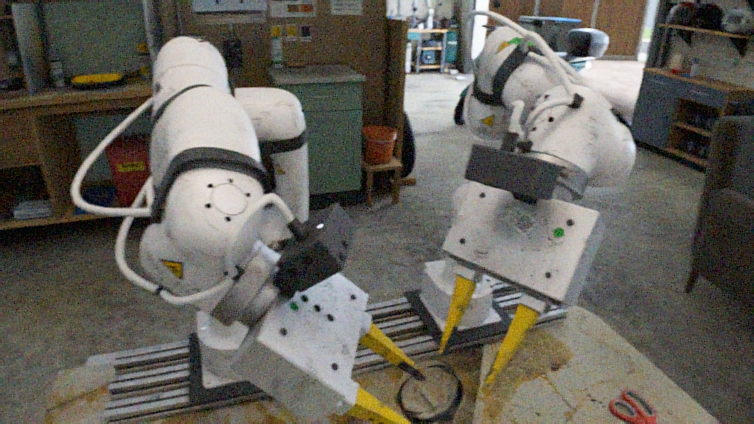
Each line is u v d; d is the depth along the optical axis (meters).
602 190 3.432
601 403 0.745
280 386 0.352
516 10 10.408
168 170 0.332
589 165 0.420
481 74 0.648
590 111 0.413
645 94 4.303
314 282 0.343
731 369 1.708
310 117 2.661
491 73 0.584
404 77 2.938
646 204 3.210
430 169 3.773
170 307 2.057
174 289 0.365
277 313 0.362
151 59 2.253
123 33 2.437
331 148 2.786
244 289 0.358
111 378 0.736
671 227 2.880
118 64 2.498
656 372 0.806
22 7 2.050
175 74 0.436
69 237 2.615
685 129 4.152
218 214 0.319
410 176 3.619
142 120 2.805
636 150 4.409
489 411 0.735
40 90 2.262
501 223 0.438
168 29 2.659
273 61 2.827
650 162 4.084
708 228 2.010
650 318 2.029
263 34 2.842
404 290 2.217
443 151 4.217
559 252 0.397
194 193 0.321
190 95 0.374
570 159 0.411
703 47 4.064
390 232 2.756
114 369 0.794
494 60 0.575
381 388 0.779
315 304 0.400
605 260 2.499
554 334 0.910
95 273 2.283
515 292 1.031
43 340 1.807
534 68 0.489
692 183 3.625
